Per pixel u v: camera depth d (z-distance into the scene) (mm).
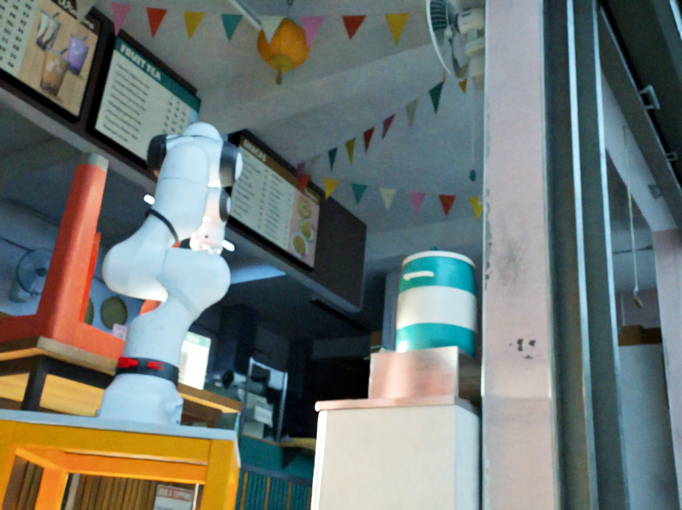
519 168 2347
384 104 4929
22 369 1528
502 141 2420
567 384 2063
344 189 6059
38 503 1495
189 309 1480
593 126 2650
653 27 3230
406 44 4051
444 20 2856
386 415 2099
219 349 8819
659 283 4823
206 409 1857
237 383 4939
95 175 1699
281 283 7462
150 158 1689
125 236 7337
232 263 7682
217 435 1236
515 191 2323
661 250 4897
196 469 1548
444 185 5860
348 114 5071
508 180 2352
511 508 1967
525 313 2150
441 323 2212
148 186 4546
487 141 2450
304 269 5686
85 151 4218
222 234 2169
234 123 4833
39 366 1499
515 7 2604
